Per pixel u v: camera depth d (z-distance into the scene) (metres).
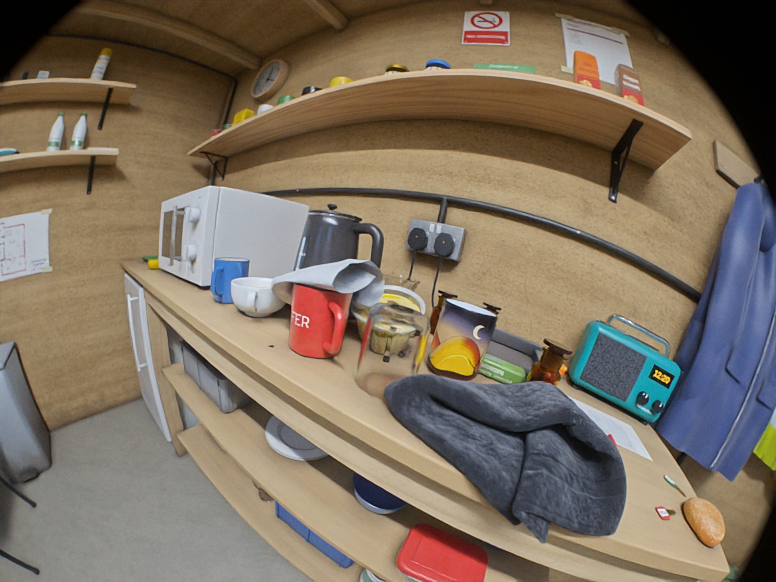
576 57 0.157
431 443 0.208
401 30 0.405
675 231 0.237
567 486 0.149
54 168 0.421
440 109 0.449
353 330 0.478
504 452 0.195
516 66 0.253
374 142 0.624
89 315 0.891
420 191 0.604
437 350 0.341
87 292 0.845
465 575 0.328
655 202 0.252
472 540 0.458
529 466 0.166
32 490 0.447
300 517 0.475
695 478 0.244
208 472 0.866
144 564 0.520
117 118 0.546
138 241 0.999
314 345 0.327
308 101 0.506
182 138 0.901
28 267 0.505
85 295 0.839
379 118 0.572
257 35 0.528
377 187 0.668
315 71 0.625
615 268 0.376
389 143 0.602
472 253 0.580
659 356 0.274
